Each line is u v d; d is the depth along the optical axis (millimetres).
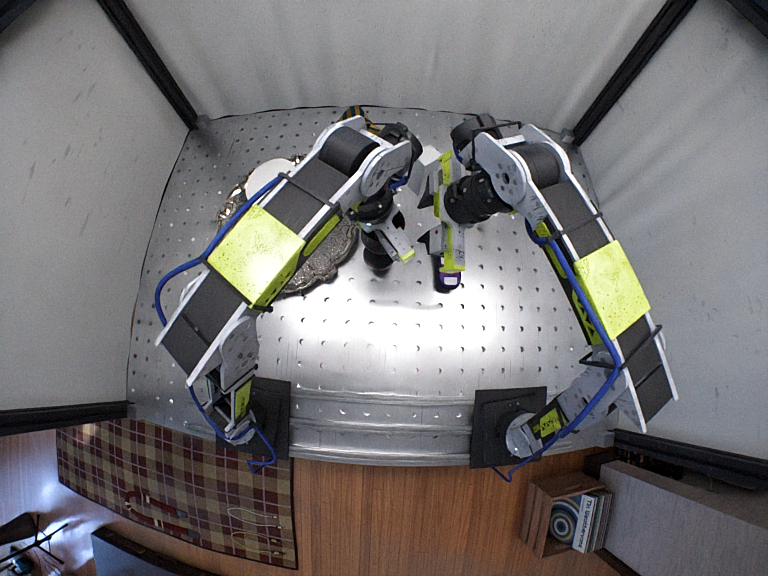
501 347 660
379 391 630
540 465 1222
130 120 550
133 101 537
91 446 1200
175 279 694
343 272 694
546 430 347
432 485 1219
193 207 747
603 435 556
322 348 653
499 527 1142
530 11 434
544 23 455
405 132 330
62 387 403
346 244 687
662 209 486
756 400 231
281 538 1132
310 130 804
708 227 357
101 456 1189
